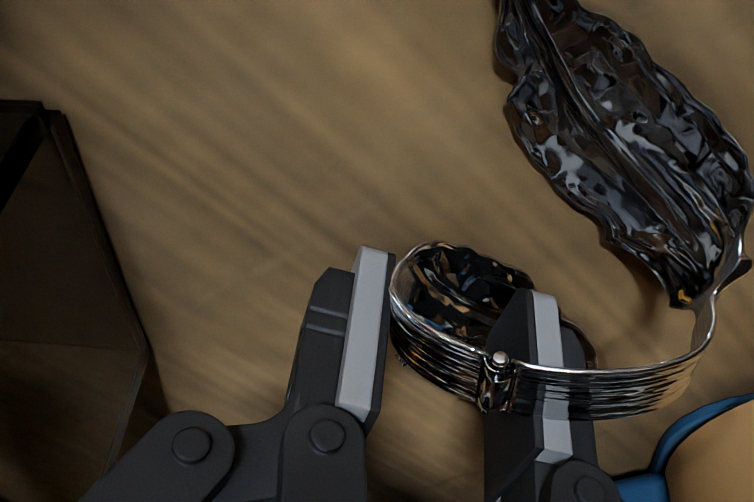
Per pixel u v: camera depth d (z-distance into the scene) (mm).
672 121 111
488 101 117
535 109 114
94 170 133
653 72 107
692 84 111
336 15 107
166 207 140
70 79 118
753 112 114
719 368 170
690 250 125
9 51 114
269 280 155
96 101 121
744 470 163
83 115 124
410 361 124
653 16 103
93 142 128
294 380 114
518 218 136
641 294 151
